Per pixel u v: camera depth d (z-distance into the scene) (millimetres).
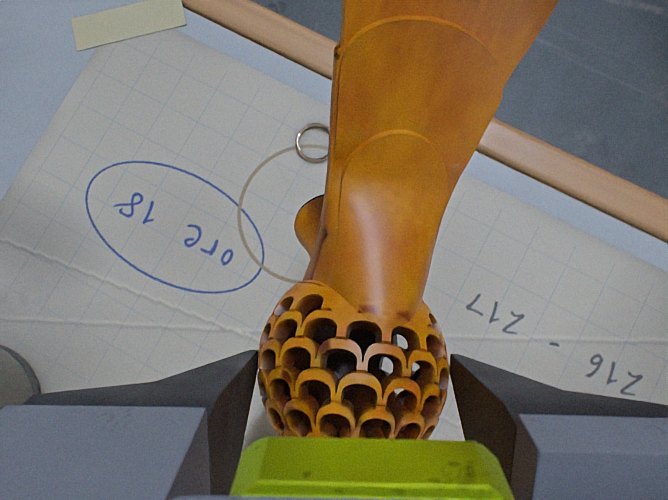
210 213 279
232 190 281
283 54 293
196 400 110
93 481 83
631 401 115
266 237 277
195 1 297
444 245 273
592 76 1221
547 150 278
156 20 296
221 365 142
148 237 279
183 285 275
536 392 120
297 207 278
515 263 270
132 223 280
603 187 274
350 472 68
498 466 75
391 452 72
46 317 275
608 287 267
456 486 66
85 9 298
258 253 276
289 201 279
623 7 1242
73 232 281
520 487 101
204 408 103
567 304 266
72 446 91
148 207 281
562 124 1208
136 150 286
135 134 287
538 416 102
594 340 263
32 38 297
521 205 274
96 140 287
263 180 281
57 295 276
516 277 269
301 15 1268
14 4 300
